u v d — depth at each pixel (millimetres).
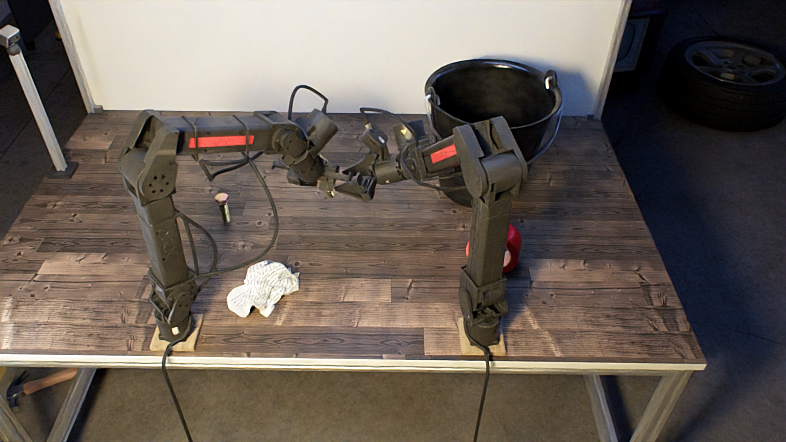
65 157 1690
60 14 1656
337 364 1225
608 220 1520
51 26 3935
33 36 3790
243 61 1760
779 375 2062
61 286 1346
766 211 2675
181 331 1212
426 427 1912
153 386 2010
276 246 1443
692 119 3163
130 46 1734
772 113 3047
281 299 1325
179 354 1218
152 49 1739
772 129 3144
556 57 1743
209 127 1032
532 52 1734
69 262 1399
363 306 1312
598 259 1421
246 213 1527
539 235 1478
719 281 2372
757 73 3174
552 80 1467
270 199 1127
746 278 2384
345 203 1558
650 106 3295
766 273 2405
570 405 1972
